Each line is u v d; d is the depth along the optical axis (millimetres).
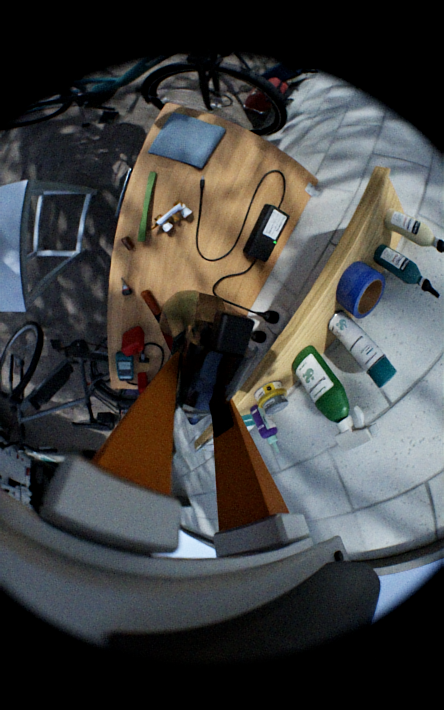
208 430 592
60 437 2800
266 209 376
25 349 1247
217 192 344
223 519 51
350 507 247
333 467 332
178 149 223
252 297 650
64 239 791
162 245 431
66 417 2311
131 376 730
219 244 469
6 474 1208
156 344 691
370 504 204
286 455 483
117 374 760
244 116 374
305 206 396
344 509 259
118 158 514
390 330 244
